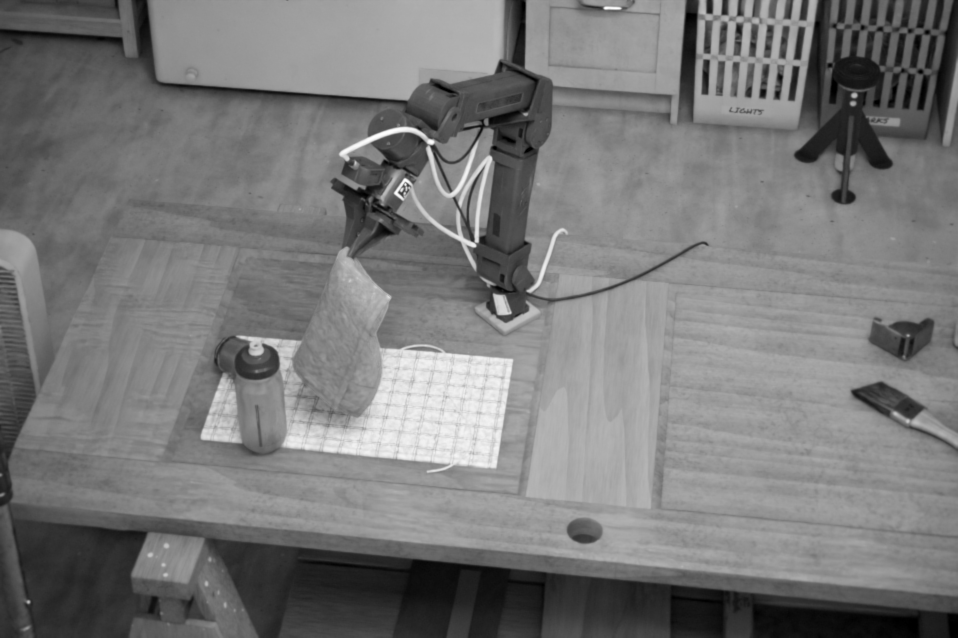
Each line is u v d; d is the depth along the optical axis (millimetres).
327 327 2824
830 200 4704
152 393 3057
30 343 3777
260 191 4743
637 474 2906
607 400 3040
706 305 3246
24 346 3778
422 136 2728
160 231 3402
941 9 4833
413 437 2981
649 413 3015
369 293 2761
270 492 2878
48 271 4490
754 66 4952
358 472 2926
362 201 2780
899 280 3282
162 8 4950
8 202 4710
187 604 2884
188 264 3325
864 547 2784
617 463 2925
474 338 3179
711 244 4564
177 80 5076
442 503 2858
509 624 3290
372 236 2790
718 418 3020
